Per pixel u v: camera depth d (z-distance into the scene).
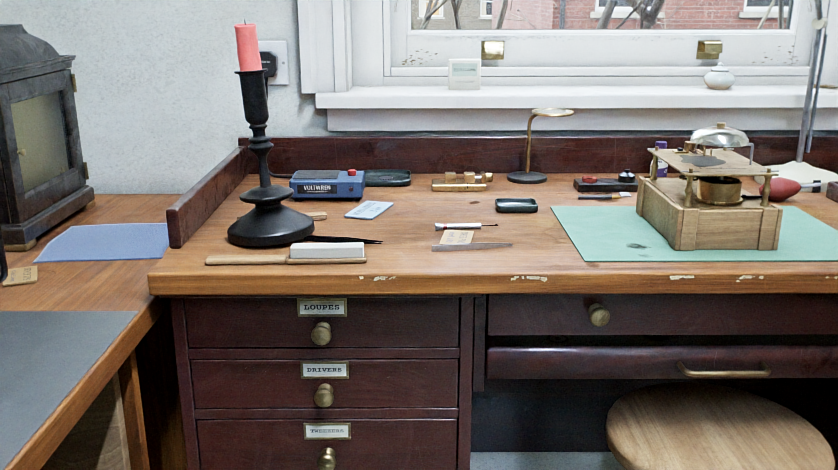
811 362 1.117
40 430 0.746
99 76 1.552
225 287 1.024
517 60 1.668
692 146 1.219
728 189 1.089
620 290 1.028
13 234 1.248
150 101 1.568
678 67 1.654
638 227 1.204
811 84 1.436
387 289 1.026
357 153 1.560
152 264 1.200
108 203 1.546
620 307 1.089
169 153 1.601
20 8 1.512
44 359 0.887
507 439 1.750
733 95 1.531
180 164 1.608
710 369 1.120
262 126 1.113
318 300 1.082
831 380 1.482
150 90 1.561
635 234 1.169
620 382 1.707
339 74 1.537
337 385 1.125
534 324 1.097
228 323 1.094
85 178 1.501
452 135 1.592
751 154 1.123
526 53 1.663
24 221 1.268
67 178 1.423
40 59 1.340
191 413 1.138
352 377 1.121
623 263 1.054
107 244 1.292
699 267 1.038
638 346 1.114
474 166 1.569
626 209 1.303
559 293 1.029
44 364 0.875
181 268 1.036
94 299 1.063
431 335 1.101
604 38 1.655
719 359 1.115
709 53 1.663
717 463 1.096
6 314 1.011
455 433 1.150
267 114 1.114
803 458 1.108
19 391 0.816
